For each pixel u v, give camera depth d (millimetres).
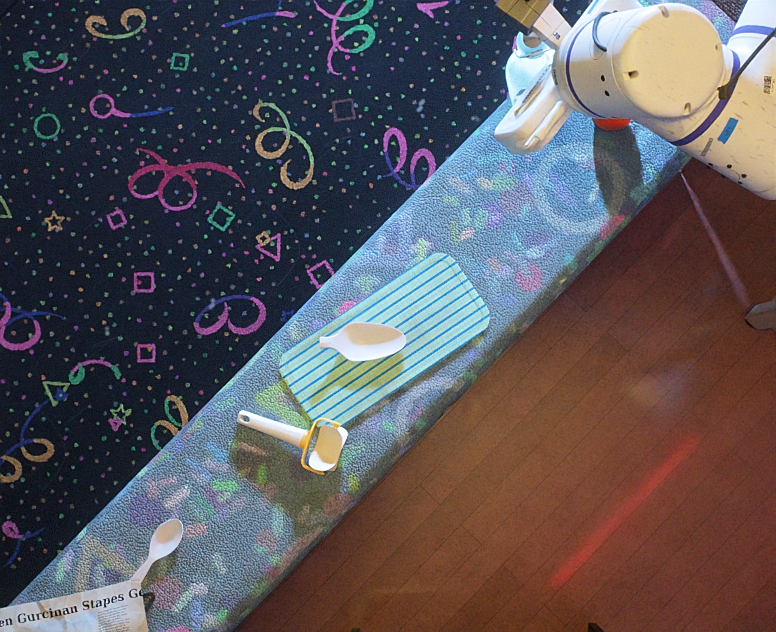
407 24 2587
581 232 1648
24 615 1609
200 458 1625
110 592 1607
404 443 1633
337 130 2570
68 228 2555
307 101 2575
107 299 2544
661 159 1655
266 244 2552
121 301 2543
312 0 2591
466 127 2571
